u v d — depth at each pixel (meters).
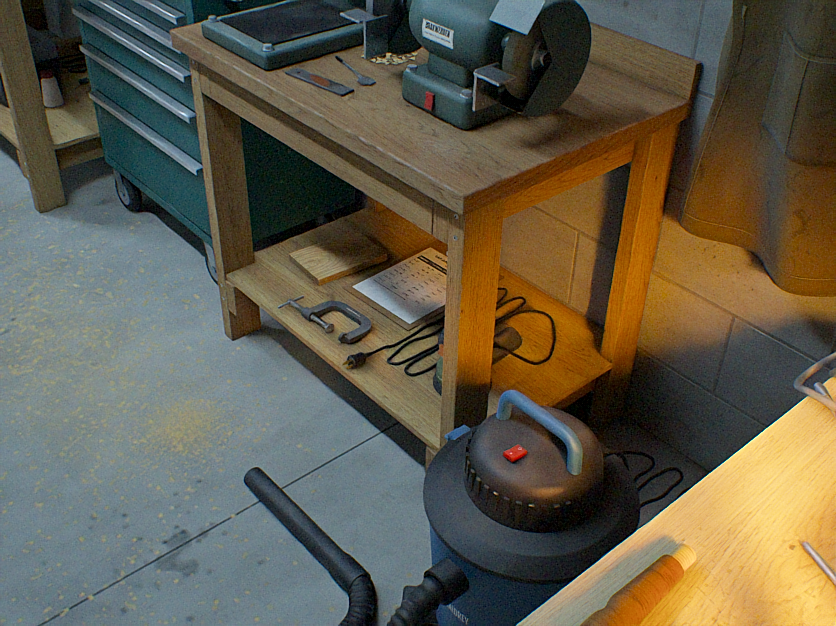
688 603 1.081
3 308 2.514
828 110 1.438
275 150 2.427
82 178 3.094
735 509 1.197
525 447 1.433
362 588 1.757
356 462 2.084
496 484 1.400
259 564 1.856
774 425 1.324
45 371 2.311
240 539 1.905
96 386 2.270
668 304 1.981
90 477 2.032
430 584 1.438
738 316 1.854
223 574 1.835
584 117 1.656
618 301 1.969
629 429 2.185
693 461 2.105
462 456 1.540
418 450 2.118
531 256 2.258
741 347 1.875
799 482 1.237
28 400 2.225
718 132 1.636
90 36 2.594
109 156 2.848
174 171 2.503
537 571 1.382
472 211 1.455
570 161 1.565
